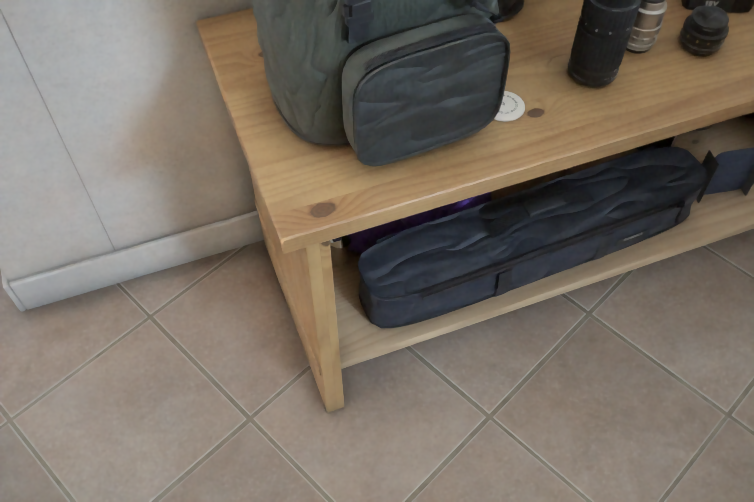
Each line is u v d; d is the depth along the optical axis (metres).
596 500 1.291
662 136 1.040
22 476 1.314
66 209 1.356
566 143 1.003
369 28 0.844
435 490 1.300
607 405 1.392
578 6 1.172
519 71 1.085
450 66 0.876
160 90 1.233
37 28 1.075
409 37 0.847
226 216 1.526
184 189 1.425
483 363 1.442
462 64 0.882
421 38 0.847
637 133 1.015
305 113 0.942
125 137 1.281
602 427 1.367
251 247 1.599
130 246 1.491
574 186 1.358
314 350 1.258
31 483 1.307
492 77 0.922
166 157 1.348
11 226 1.340
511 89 1.064
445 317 1.326
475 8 0.898
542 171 0.999
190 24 1.160
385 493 1.297
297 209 0.938
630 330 1.484
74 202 1.351
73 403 1.393
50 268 1.457
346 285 1.364
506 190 1.495
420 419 1.376
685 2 1.158
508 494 1.297
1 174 1.246
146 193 1.397
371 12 0.805
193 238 1.522
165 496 1.294
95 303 1.518
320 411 1.384
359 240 1.387
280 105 1.002
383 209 0.939
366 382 1.418
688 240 1.424
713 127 1.596
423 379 1.422
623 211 1.327
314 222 0.926
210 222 1.522
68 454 1.337
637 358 1.448
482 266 1.259
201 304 1.517
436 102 0.908
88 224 1.404
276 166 0.979
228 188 1.466
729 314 1.505
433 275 1.248
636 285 1.545
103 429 1.364
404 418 1.377
